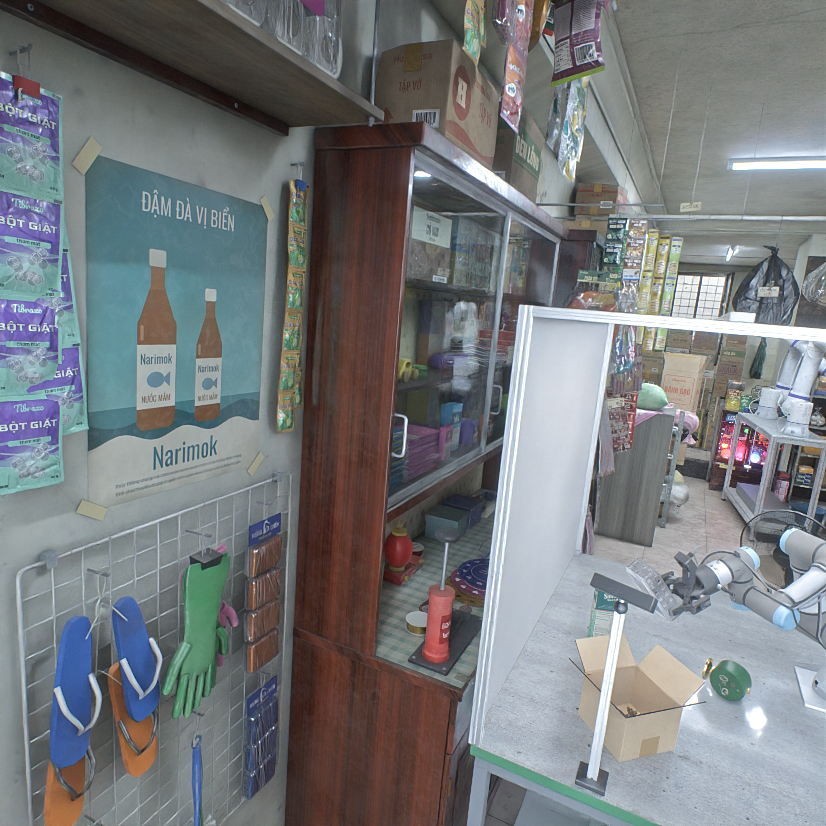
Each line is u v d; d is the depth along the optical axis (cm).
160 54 90.9
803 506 532.2
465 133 152.2
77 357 88.4
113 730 107.8
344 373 140.2
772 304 308.1
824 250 593.8
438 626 145.1
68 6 77.2
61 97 80.2
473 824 131.2
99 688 96.4
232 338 121.1
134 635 102.6
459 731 145.4
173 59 92.5
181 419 112.2
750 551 149.9
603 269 281.7
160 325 104.3
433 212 174.1
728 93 294.4
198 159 106.2
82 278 90.1
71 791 94.7
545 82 226.2
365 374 137.6
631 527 463.8
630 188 437.9
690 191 518.1
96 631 102.7
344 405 141.5
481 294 206.3
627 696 144.0
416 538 225.3
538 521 156.0
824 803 119.3
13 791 93.4
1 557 85.8
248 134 116.2
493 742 128.4
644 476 453.9
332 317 139.5
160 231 101.3
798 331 90.0
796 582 145.0
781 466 630.1
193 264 108.9
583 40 143.2
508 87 120.1
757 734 138.0
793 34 230.9
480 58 209.3
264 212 123.8
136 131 94.3
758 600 145.4
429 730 143.9
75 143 85.8
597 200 364.2
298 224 130.6
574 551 232.7
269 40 84.5
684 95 301.7
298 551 154.7
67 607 96.8
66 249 85.1
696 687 129.9
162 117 98.2
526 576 153.3
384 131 125.9
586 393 195.2
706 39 240.8
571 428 179.5
